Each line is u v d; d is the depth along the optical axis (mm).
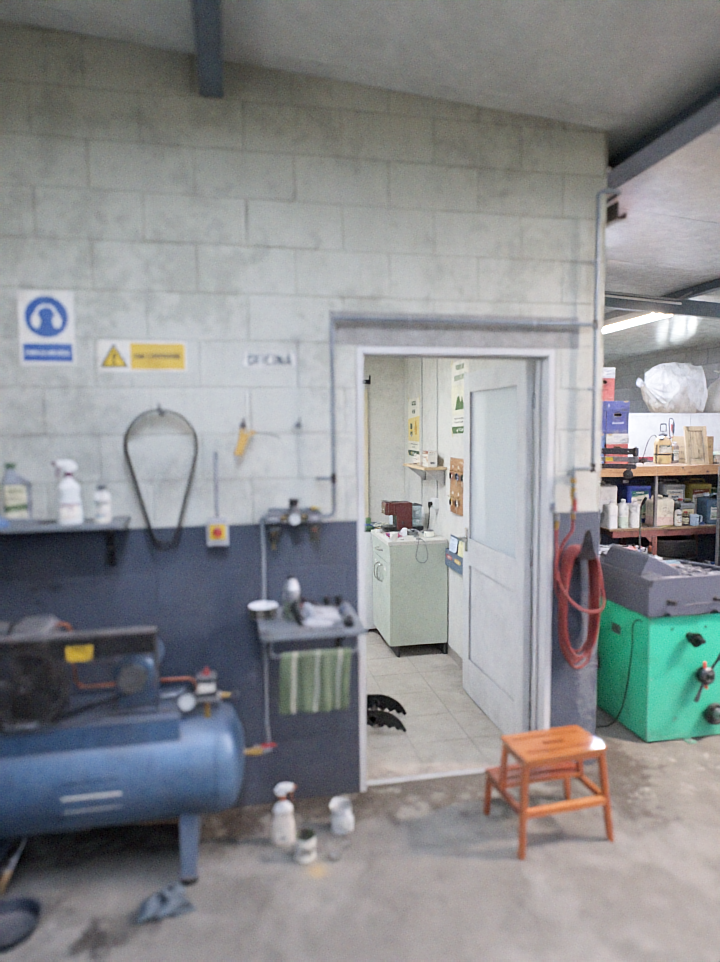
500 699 3693
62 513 2539
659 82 2676
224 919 2310
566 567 3139
